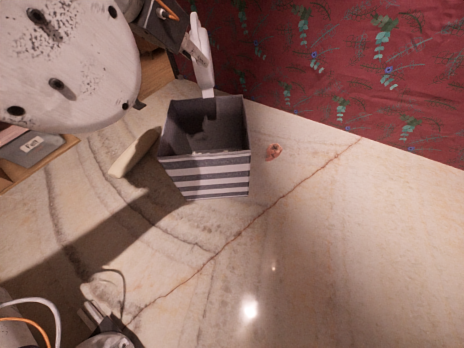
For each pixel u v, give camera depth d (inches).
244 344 16.96
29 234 23.82
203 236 22.90
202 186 22.22
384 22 20.31
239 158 17.68
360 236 22.29
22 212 25.74
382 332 17.12
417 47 20.38
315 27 24.04
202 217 24.38
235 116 25.23
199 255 21.61
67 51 3.58
